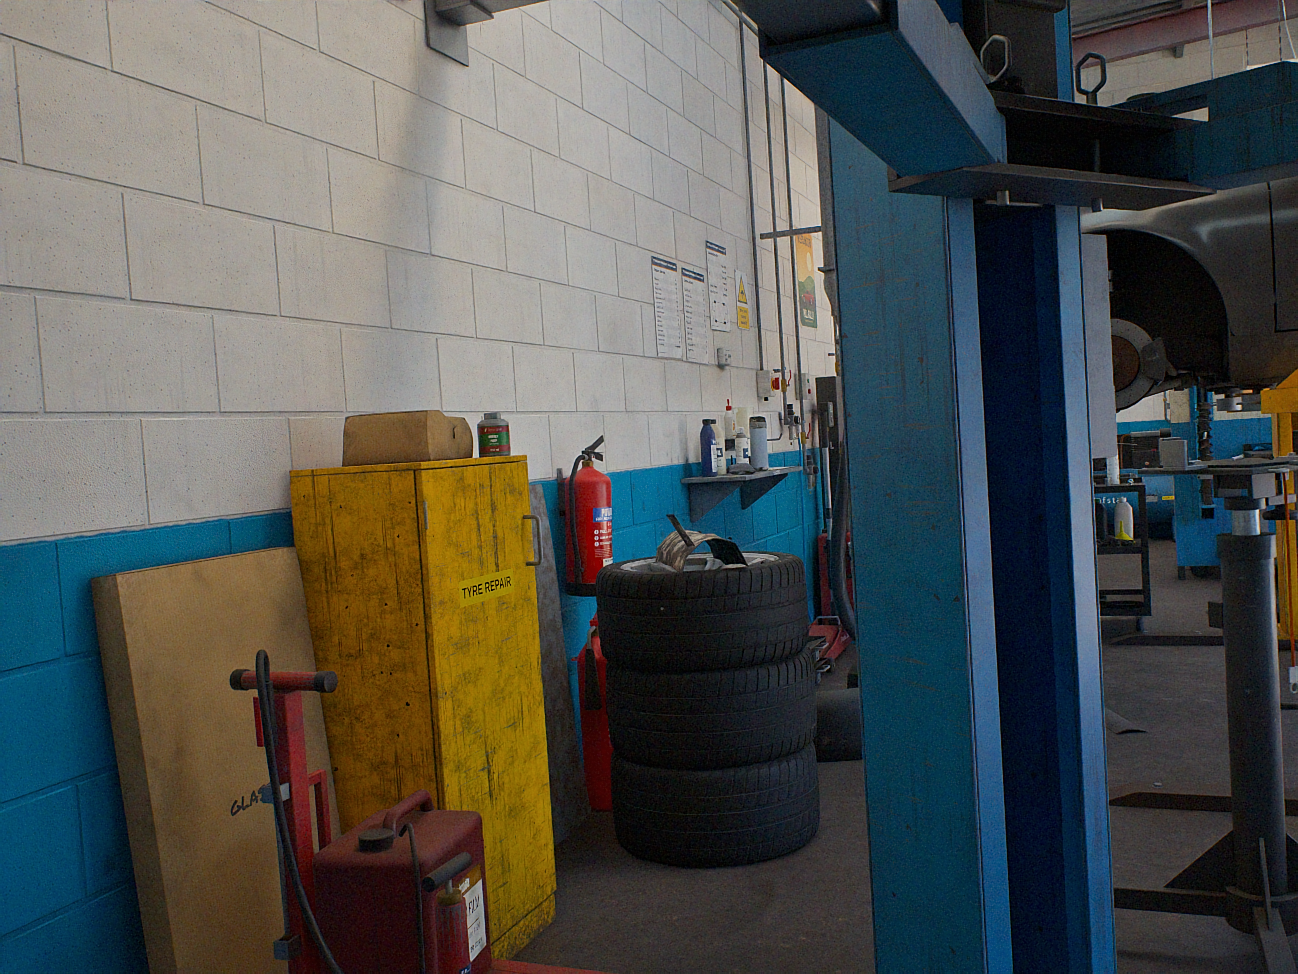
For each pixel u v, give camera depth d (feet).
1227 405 17.532
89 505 7.341
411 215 10.823
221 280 8.503
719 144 19.327
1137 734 14.775
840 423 23.916
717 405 18.648
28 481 6.944
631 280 15.605
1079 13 32.599
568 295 13.809
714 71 19.246
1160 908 8.703
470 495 9.161
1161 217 13.327
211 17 8.528
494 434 9.811
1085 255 6.205
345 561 8.843
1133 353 13.784
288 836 6.881
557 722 12.503
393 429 8.978
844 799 12.935
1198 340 14.515
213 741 7.765
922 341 5.675
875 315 5.935
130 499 7.644
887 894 6.190
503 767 9.449
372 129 10.316
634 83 16.005
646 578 11.128
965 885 5.709
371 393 10.134
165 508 7.919
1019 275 6.344
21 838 6.798
